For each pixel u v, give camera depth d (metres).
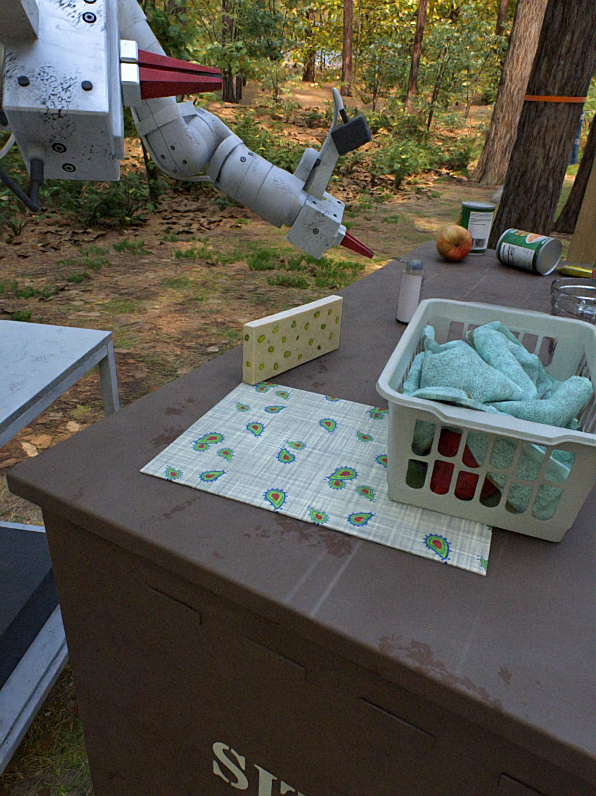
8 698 1.003
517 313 0.637
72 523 0.524
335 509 0.487
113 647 0.578
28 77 0.333
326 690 0.437
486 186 9.542
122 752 0.665
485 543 0.460
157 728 0.599
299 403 0.652
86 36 0.349
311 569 0.427
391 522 0.476
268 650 0.450
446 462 0.474
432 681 0.354
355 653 0.379
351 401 0.663
